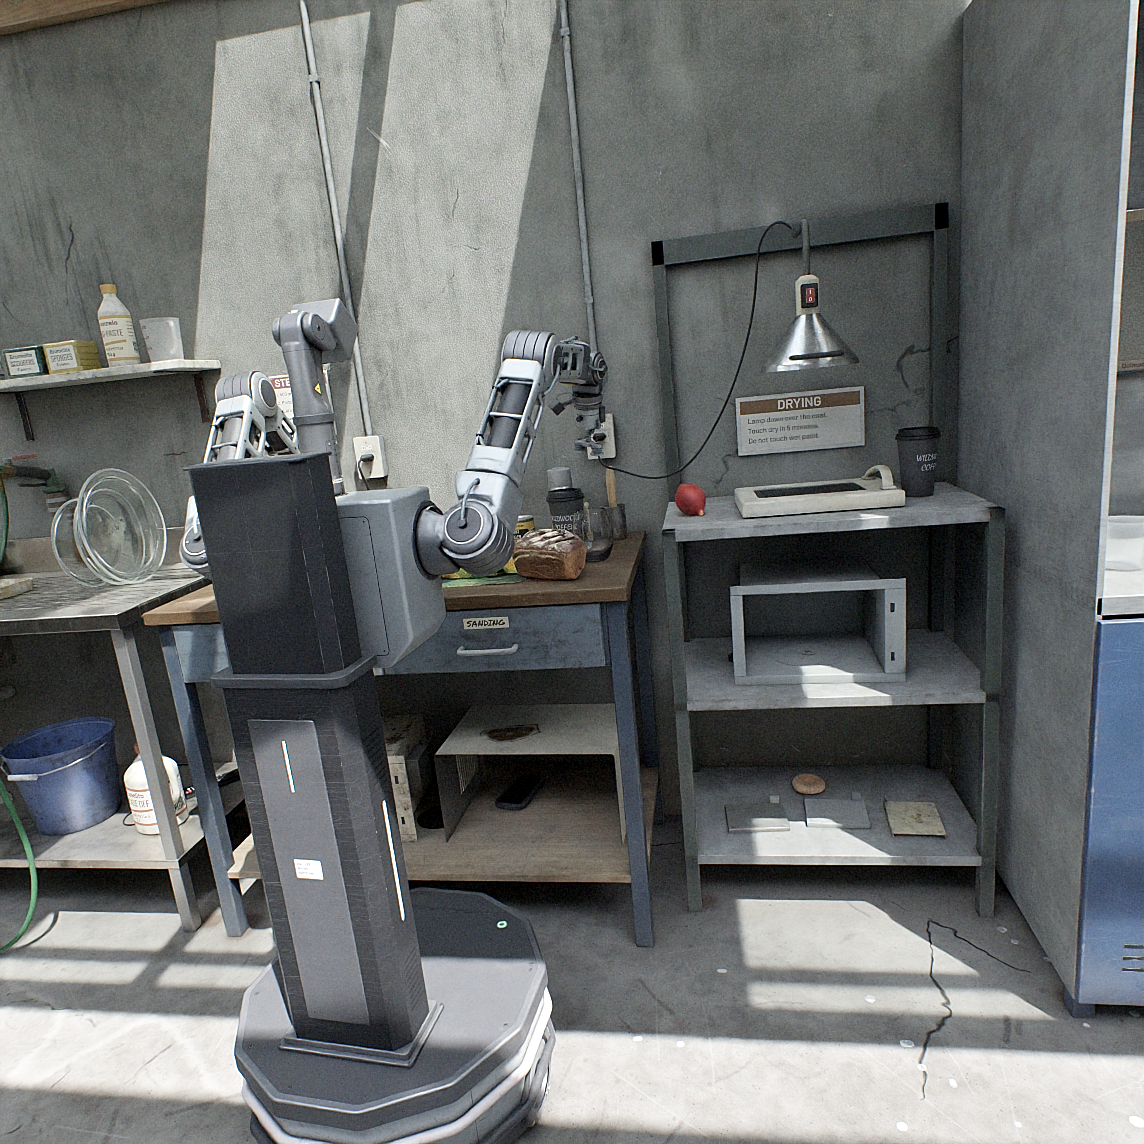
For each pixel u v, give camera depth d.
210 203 2.207
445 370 2.217
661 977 1.786
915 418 2.053
